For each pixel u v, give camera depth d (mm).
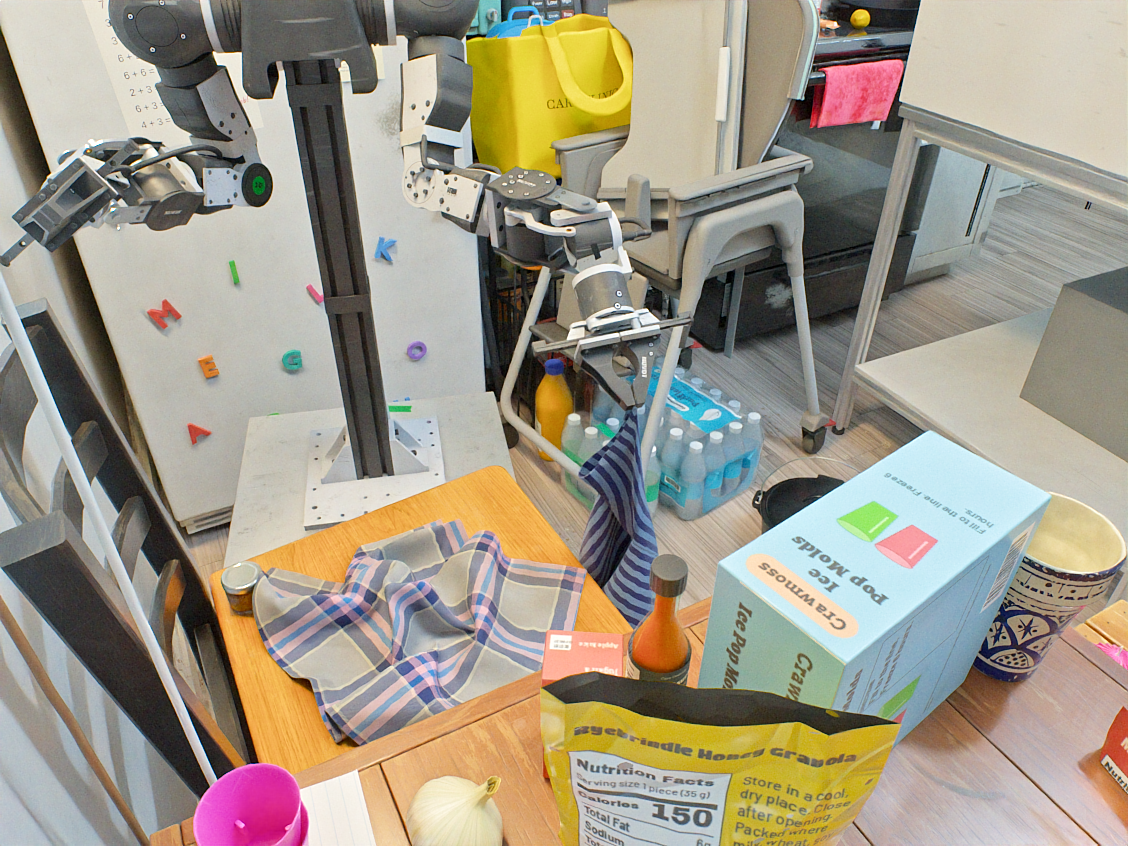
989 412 1929
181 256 1487
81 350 1481
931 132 1716
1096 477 1733
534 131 1769
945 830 531
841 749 367
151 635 474
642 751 383
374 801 547
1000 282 3025
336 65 949
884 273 1958
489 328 2008
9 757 502
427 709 786
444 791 502
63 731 636
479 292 1838
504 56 1720
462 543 1000
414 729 592
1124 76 1319
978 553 471
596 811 418
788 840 400
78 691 721
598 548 961
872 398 2387
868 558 468
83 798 632
